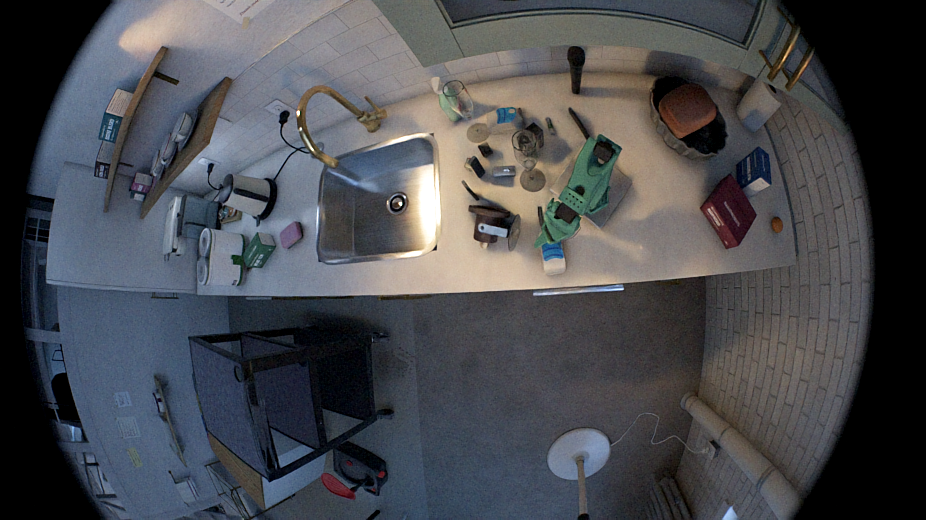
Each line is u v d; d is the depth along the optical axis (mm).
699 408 965
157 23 163
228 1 265
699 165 541
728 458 595
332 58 596
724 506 403
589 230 652
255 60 517
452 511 1599
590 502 1292
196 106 591
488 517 1510
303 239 949
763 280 626
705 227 536
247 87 606
